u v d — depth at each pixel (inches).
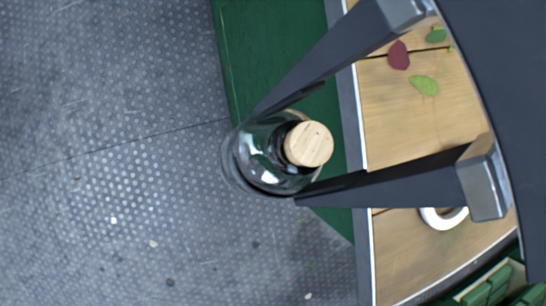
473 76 2.68
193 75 46.05
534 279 2.60
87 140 42.32
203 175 48.86
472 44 2.55
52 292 42.30
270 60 28.45
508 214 20.16
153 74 44.16
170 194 47.65
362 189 4.57
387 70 14.60
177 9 43.64
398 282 17.17
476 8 2.39
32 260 40.47
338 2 13.67
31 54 36.64
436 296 72.24
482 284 70.75
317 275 58.52
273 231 54.09
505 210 3.02
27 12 34.80
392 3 3.17
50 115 39.62
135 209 46.20
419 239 17.06
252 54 32.73
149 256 47.92
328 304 60.73
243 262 53.28
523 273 68.73
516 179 2.61
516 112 2.44
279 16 24.47
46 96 38.92
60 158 41.12
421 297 70.08
